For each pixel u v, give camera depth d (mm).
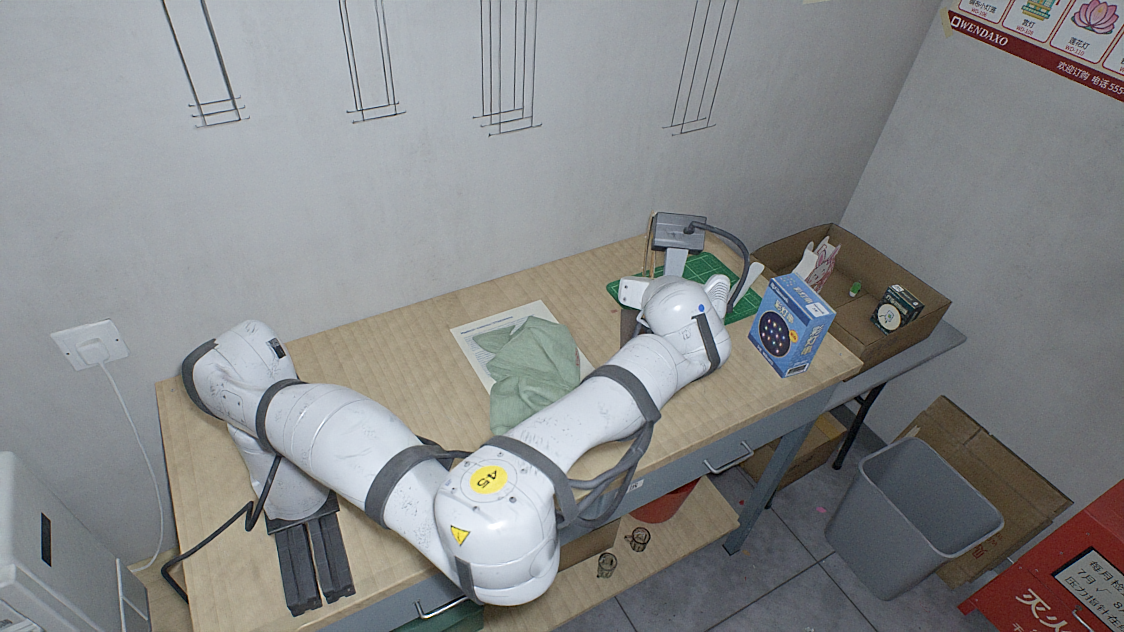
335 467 564
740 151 1526
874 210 1873
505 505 453
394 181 1119
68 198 881
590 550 1646
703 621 1740
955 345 1684
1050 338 1549
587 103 1212
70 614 983
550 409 544
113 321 1033
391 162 1091
